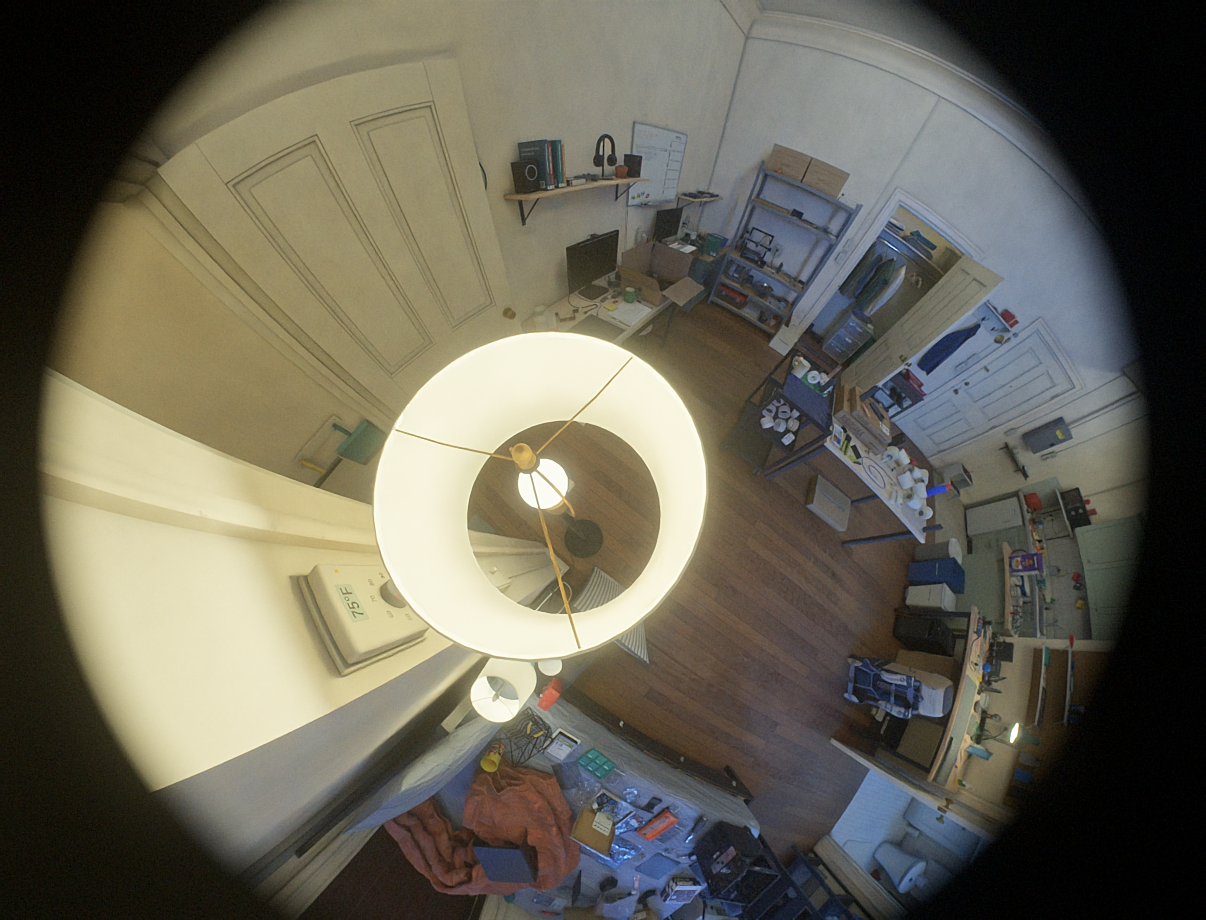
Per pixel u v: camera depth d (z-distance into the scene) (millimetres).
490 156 607
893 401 1818
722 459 1850
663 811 490
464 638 137
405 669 142
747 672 1177
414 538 213
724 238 2218
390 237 508
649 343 2393
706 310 2732
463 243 725
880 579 1341
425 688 270
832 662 1113
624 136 875
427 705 496
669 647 1293
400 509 205
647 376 242
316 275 403
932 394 1475
